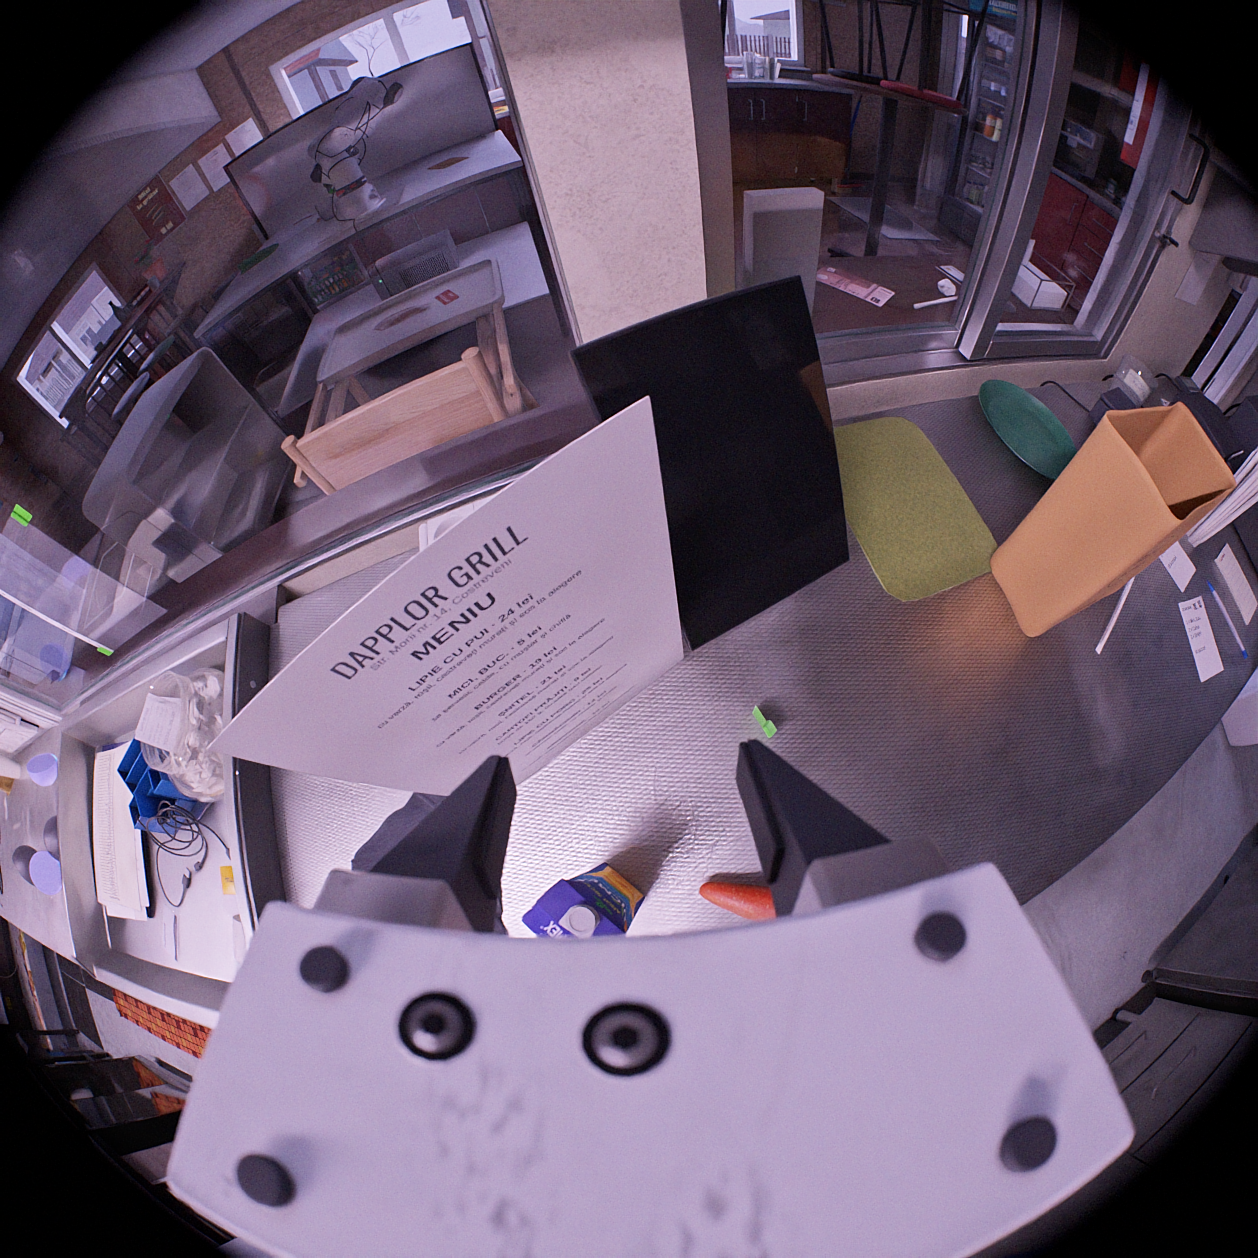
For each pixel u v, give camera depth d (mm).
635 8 131
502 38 138
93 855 447
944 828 338
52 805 485
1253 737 641
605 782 399
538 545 184
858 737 383
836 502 365
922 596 418
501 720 283
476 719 260
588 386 257
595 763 406
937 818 343
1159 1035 336
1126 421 228
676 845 371
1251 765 703
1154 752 306
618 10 131
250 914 326
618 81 186
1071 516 284
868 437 498
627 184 267
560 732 369
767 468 327
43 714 506
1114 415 219
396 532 550
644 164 253
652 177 265
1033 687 367
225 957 388
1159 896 698
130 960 364
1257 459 211
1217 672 306
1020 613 383
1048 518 312
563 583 216
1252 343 437
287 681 142
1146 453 282
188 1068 771
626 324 392
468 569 168
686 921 344
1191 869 682
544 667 267
